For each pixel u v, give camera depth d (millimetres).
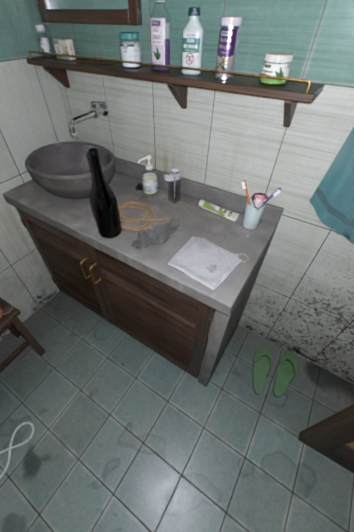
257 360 1317
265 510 952
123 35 764
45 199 1082
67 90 1134
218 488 996
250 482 1008
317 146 737
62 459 1062
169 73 756
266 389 1252
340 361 1221
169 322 984
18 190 1136
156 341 1197
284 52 626
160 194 1107
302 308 1149
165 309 944
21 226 1266
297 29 613
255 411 1184
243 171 908
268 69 617
